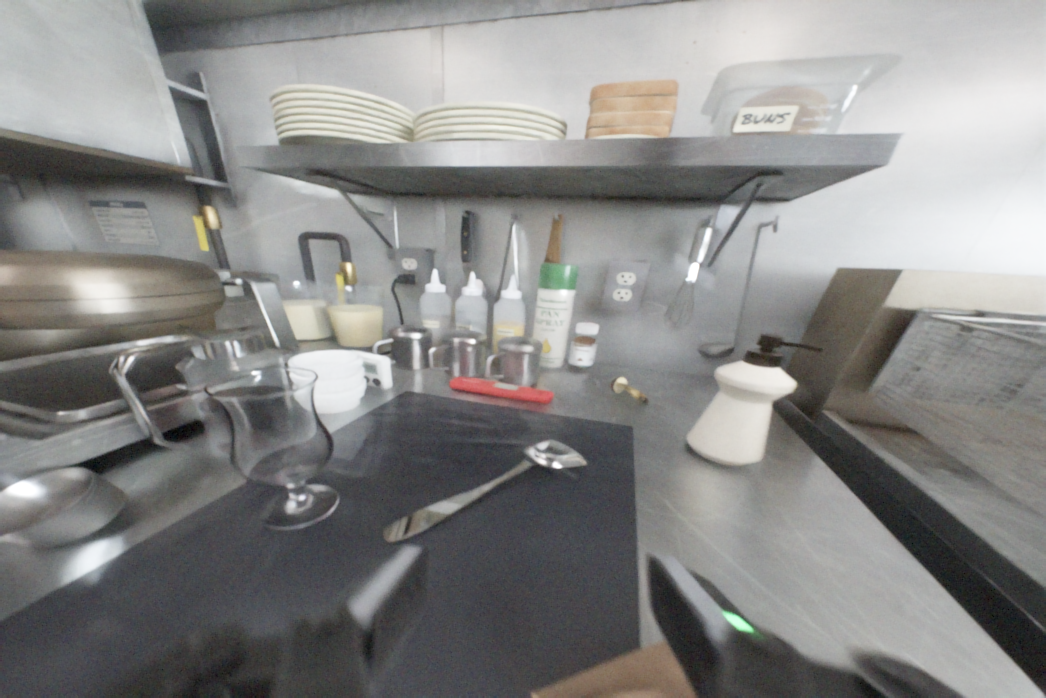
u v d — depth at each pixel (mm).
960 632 209
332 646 65
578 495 309
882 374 445
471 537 257
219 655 62
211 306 399
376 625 77
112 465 315
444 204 735
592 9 545
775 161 384
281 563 228
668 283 690
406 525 259
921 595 232
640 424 452
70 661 170
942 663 191
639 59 558
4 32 504
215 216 849
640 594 221
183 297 362
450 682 170
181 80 768
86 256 324
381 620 79
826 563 253
